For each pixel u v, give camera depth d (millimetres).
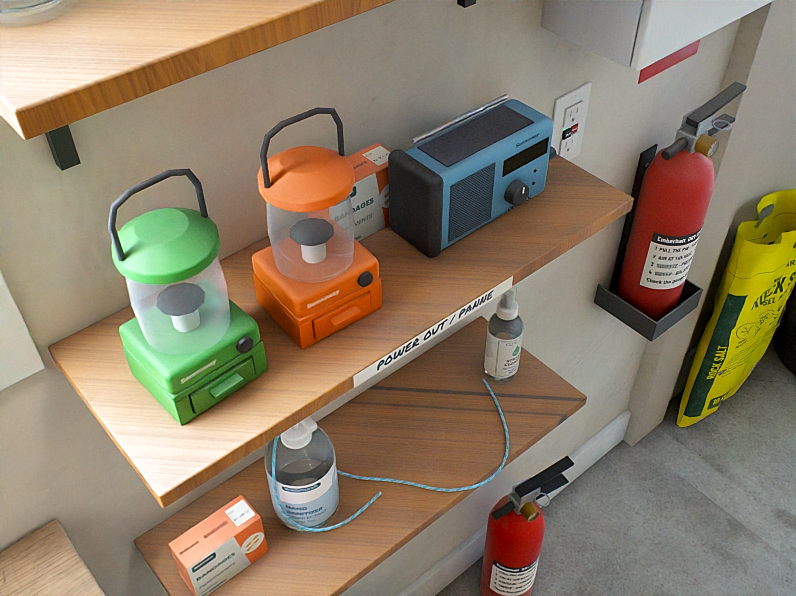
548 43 1010
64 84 424
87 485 894
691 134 1238
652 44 894
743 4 980
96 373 734
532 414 1125
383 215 863
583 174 941
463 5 864
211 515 933
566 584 1778
